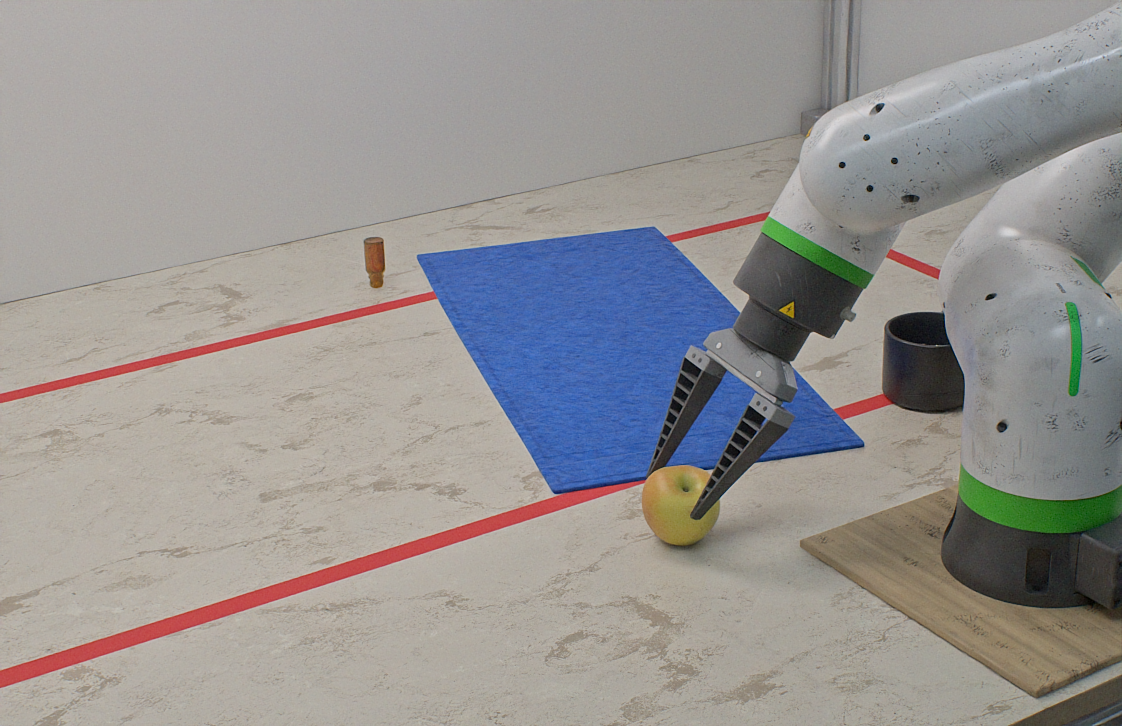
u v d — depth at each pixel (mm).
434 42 2352
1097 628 1425
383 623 1469
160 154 2198
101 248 2198
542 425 1801
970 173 1337
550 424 1802
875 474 1696
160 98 2174
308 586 1526
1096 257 1545
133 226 2211
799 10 2666
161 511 1657
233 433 1808
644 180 2548
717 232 2337
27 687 1394
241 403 1874
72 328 2076
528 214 2420
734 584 1515
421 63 2352
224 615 1486
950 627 1431
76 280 2194
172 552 1586
